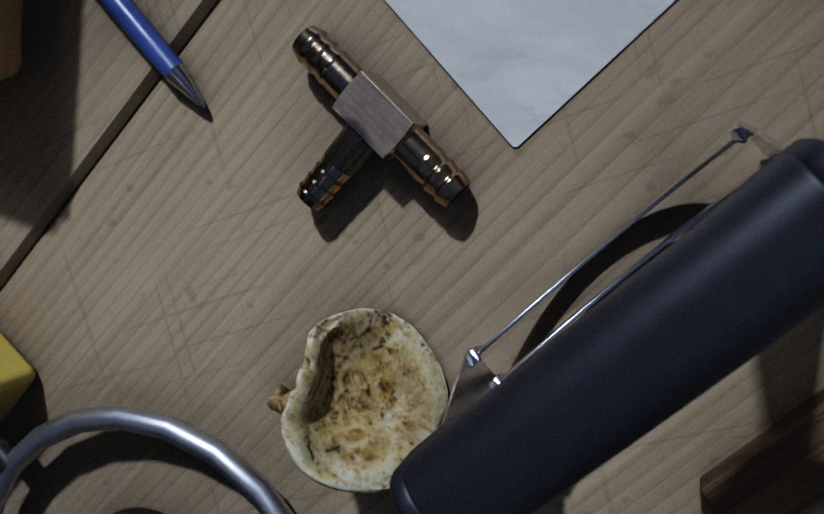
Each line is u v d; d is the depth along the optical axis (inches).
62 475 13.71
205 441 11.77
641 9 9.51
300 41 10.40
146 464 13.08
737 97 9.36
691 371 5.59
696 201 9.69
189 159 11.89
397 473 6.79
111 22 11.94
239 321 12.06
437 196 10.17
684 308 5.52
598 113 9.89
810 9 8.97
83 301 12.96
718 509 9.74
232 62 11.40
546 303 10.49
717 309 5.46
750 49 9.23
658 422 5.88
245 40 11.28
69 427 12.47
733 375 9.87
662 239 9.89
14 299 13.42
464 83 10.34
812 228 5.21
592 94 9.88
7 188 13.09
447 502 6.40
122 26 11.53
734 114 9.40
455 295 10.88
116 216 12.48
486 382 9.70
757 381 9.79
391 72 10.66
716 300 5.45
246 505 12.56
